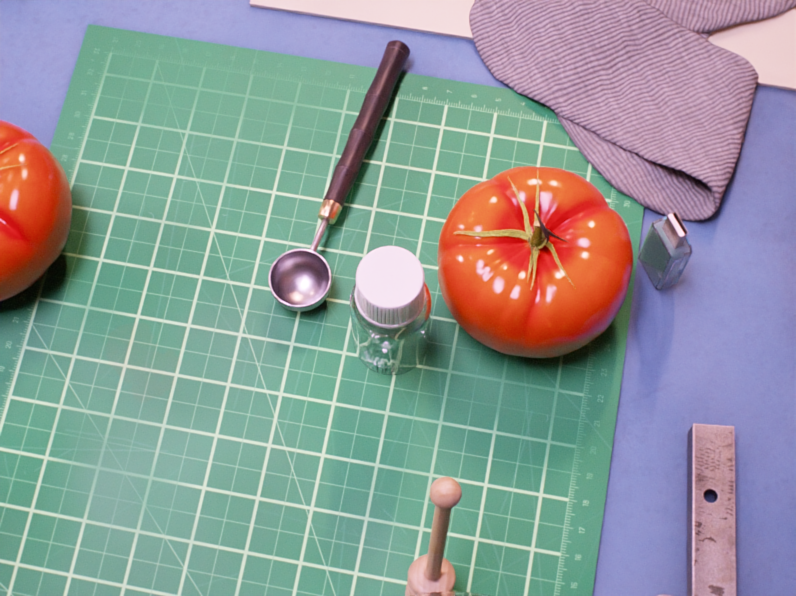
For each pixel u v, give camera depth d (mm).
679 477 640
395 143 703
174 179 698
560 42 708
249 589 622
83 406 655
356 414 651
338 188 677
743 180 694
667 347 663
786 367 658
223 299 674
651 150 687
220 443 647
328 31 731
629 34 708
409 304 584
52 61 728
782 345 662
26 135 658
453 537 629
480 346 662
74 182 699
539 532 629
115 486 641
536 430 646
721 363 659
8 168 639
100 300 675
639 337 665
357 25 732
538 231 616
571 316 612
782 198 690
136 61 724
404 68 722
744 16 720
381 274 587
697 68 703
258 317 670
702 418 650
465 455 643
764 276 675
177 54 725
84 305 674
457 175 695
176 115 711
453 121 707
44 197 639
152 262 682
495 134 703
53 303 675
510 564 624
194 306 673
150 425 651
